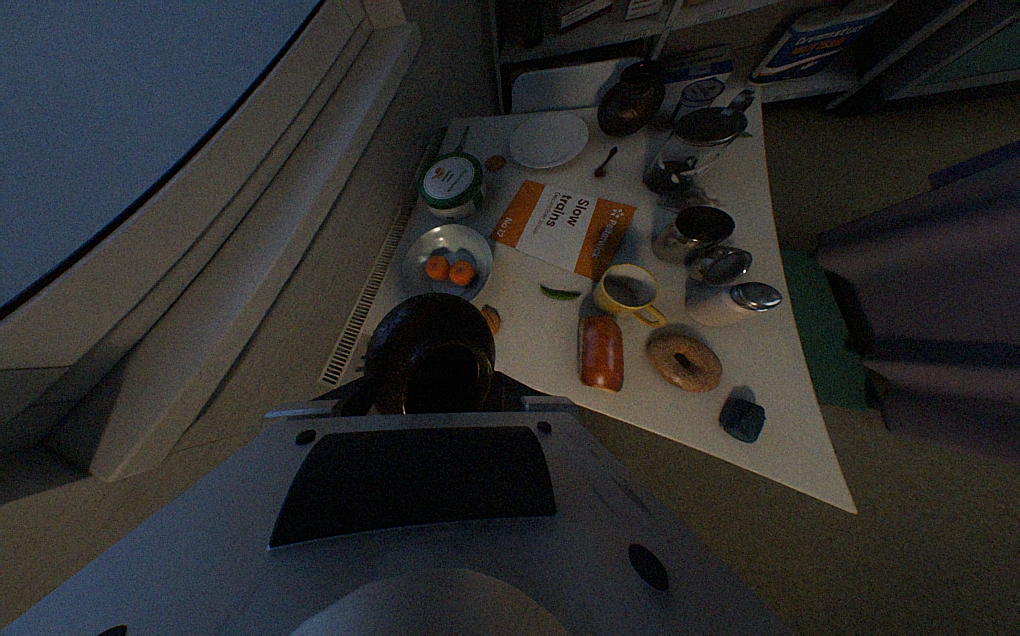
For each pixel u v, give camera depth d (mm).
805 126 1288
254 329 471
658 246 473
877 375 897
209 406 469
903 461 825
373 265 749
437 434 76
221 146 503
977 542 768
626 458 929
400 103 798
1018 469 800
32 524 360
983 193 507
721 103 603
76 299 403
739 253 410
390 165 795
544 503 65
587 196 586
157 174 458
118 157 426
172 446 410
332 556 55
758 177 512
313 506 60
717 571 58
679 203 527
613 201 567
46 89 383
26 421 411
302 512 59
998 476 799
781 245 1097
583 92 718
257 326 476
